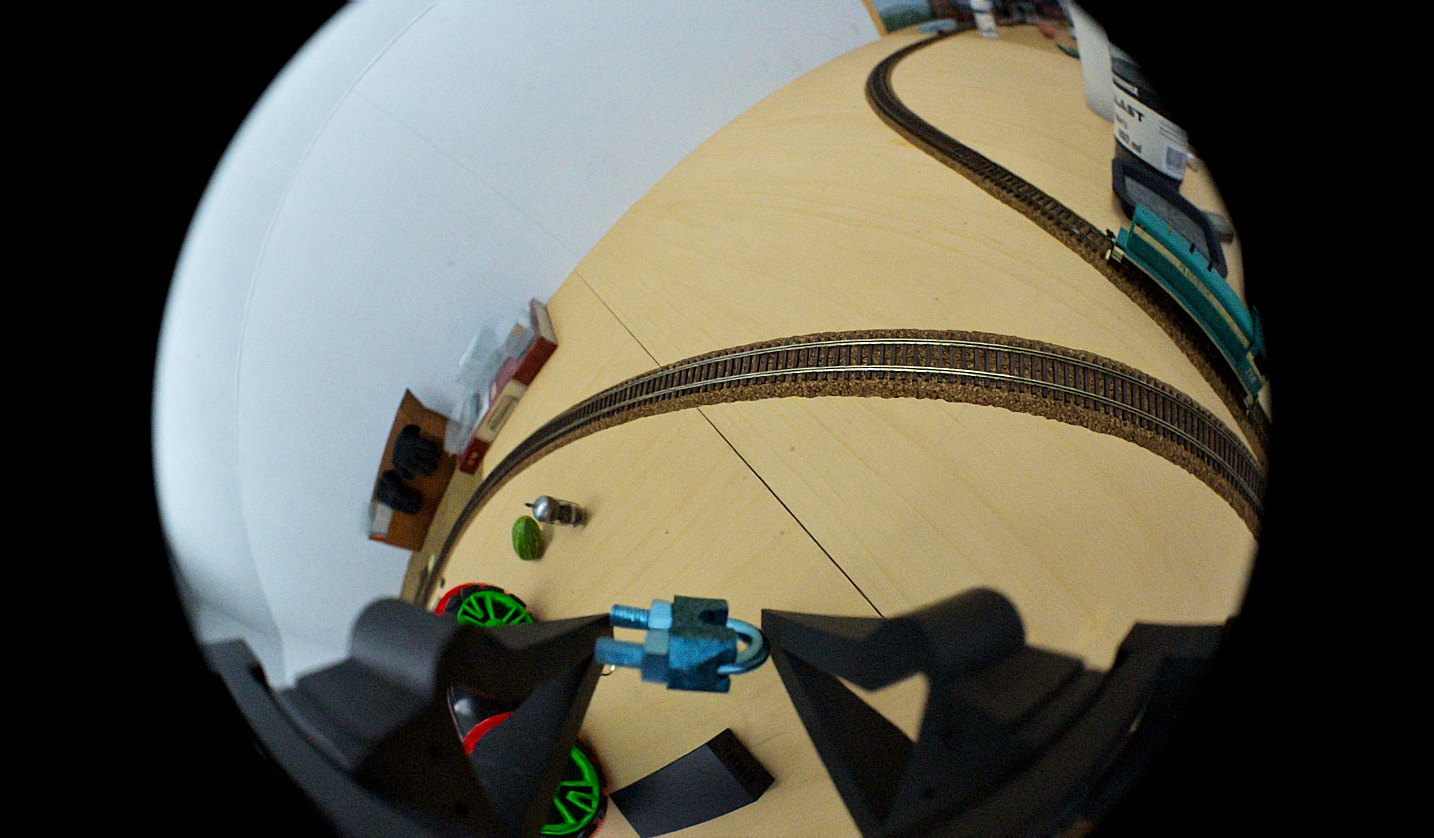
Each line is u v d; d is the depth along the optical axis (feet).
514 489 1.150
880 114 0.807
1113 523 0.231
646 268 1.182
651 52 1.036
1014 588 0.308
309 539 1.311
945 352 0.474
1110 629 0.173
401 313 1.256
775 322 0.727
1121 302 0.271
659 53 1.056
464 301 1.462
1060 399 0.332
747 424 0.669
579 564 0.796
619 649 0.222
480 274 1.432
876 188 0.704
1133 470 0.225
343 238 0.794
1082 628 0.210
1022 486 0.351
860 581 0.446
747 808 0.342
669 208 1.330
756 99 1.487
